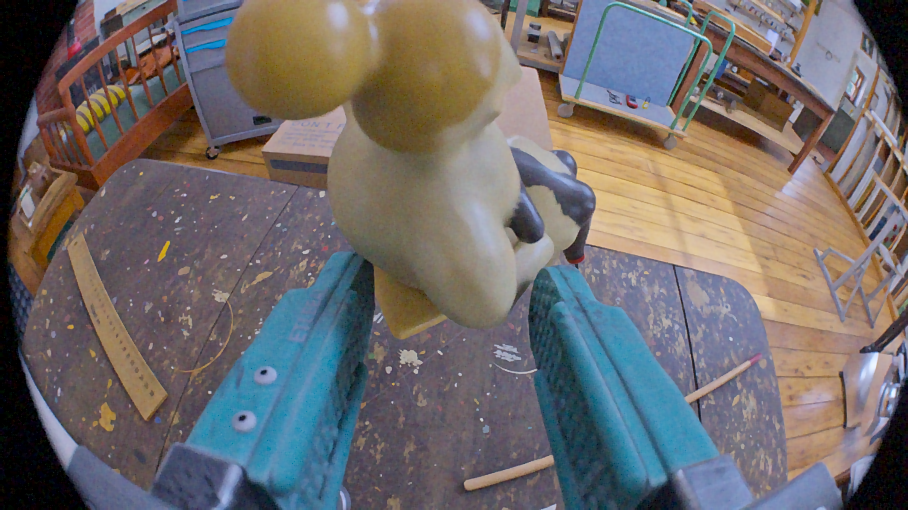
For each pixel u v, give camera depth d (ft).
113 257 0.828
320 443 0.169
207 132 4.360
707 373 0.878
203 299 0.821
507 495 0.643
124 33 2.527
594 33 6.209
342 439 0.204
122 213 0.949
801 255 5.401
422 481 0.645
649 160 6.349
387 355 0.821
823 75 10.187
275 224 1.026
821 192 8.028
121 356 0.636
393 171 0.183
